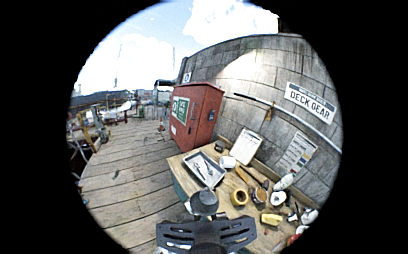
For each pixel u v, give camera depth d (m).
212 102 0.597
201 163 0.504
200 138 0.736
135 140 1.478
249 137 0.582
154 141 1.742
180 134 0.895
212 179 0.400
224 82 0.677
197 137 0.695
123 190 0.446
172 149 1.705
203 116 0.611
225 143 0.763
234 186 0.371
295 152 0.275
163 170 1.124
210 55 0.680
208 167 0.463
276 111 0.382
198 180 0.379
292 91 0.225
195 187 0.333
